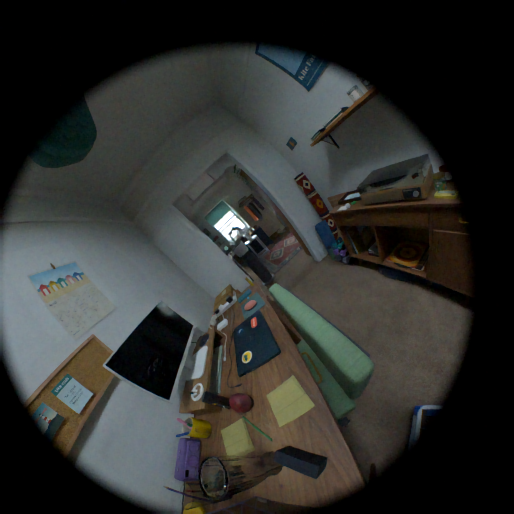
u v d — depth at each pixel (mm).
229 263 1541
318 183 1019
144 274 921
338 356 140
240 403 288
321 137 441
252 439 204
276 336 478
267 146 998
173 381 387
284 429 187
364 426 222
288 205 1307
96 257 570
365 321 653
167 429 287
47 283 222
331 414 149
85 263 473
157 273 1084
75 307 320
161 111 467
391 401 205
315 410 182
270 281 2306
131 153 694
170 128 729
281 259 2626
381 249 587
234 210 3946
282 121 593
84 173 444
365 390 367
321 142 560
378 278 720
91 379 220
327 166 738
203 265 1550
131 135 513
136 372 304
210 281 1634
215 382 482
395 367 300
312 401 205
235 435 233
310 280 1509
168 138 843
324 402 183
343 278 1082
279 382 317
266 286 2334
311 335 213
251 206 3466
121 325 499
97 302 442
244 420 272
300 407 208
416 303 346
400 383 223
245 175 1404
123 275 716
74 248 429
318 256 1550
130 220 1247
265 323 562
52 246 285
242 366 460
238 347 573
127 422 210
